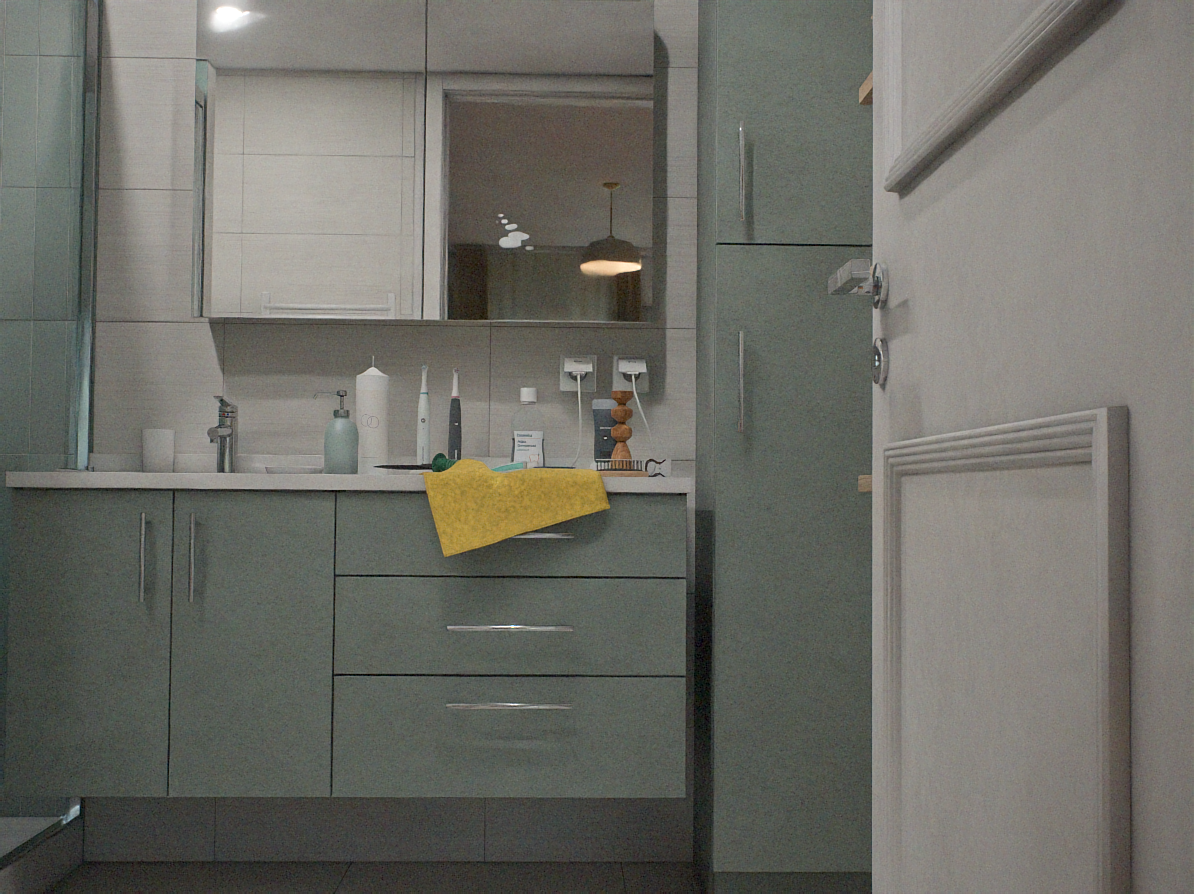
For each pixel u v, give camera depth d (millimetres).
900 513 1471
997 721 1146
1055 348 1031
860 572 2805
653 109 3233
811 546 2804
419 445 3090
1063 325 1015
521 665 2708
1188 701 808
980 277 1217
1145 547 869
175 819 3138
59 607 2685
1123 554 895
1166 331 842
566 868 3107
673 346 3213
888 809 1471
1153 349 860
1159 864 845
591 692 2710
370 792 2690
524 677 2707
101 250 3181
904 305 1485
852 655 2798
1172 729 829
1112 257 926
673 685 2715
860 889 2841
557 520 2688
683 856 3170
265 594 2698
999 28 1158
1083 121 980
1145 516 870
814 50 2842
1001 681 1137
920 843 1384
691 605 3192
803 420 2813
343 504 2709
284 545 2702
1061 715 1001
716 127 2843
